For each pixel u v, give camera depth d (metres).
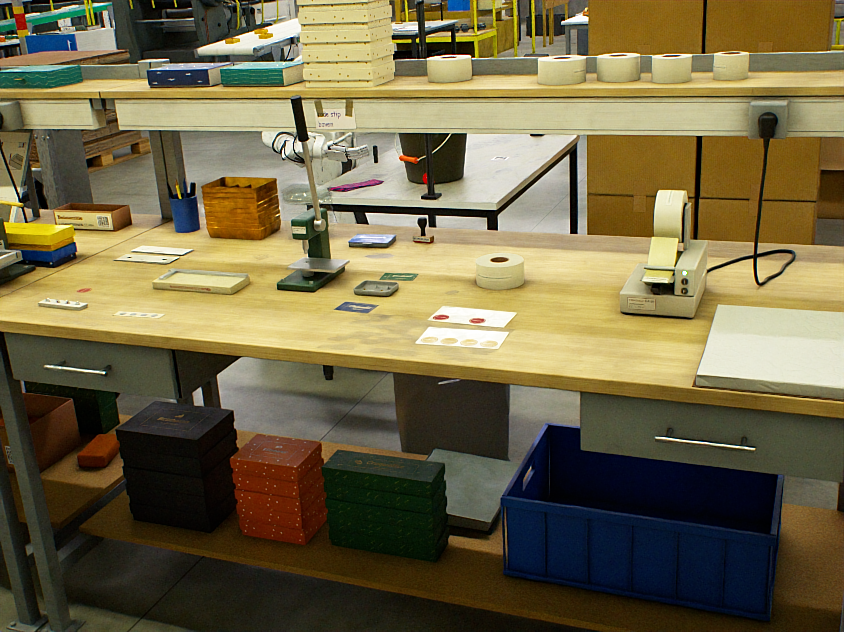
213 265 2.613
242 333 2.136
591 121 2.287
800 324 1.936
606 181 4.018
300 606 2.725
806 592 2.297
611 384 1.807
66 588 2.869
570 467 2.690
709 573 2.217
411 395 3.097
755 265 2.175
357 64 2.488
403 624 2.626
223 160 8.619
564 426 2.655
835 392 1.675
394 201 3.727
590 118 2.285
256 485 2.588
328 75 2.523
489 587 2.386
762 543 2.136
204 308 2.301
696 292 2.064
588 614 2.270
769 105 2.085
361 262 2.559
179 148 3.032
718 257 2.422
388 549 2.534
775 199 3.800
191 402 3.323
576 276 2.354
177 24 12.288
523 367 1.879
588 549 2.310
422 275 2.430
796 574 2.362
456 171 3.915
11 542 2.617
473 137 4.770
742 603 2.213
